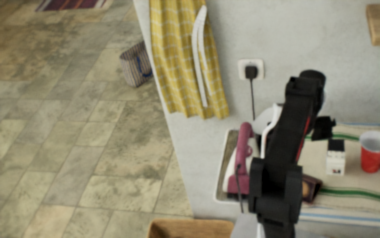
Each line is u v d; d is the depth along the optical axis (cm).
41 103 317.9
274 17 120.6
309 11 117.1
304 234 107.1
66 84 331.9
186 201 227.9
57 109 308.8
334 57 125.8
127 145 268.3
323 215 109.9
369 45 120.7
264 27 123.5
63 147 276.3
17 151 280.3
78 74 340.2
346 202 111.5
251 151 121.7
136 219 224.0
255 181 69.5
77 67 348.5
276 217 70.4
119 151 265.3
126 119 288.0
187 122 158.2
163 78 140.6
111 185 244.9
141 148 264.3
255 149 124.9
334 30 119.7
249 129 121.7
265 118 138.2
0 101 328.1
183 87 141.6
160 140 267.1
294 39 124.3
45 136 287.6
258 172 68.6
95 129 285.1
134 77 306.9
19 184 256.9
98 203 236.2
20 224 233.5
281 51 128.1
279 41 125.8
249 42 128.1
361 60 124.7
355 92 133.2
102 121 290.5
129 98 305.5
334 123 98.4
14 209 242.4
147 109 292.7
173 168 247.5
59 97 320.0
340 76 130.1
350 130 130.7
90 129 285.9
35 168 265.3
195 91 139.2
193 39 124.6
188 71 134.4
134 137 273.0
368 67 125.9
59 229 226.8
